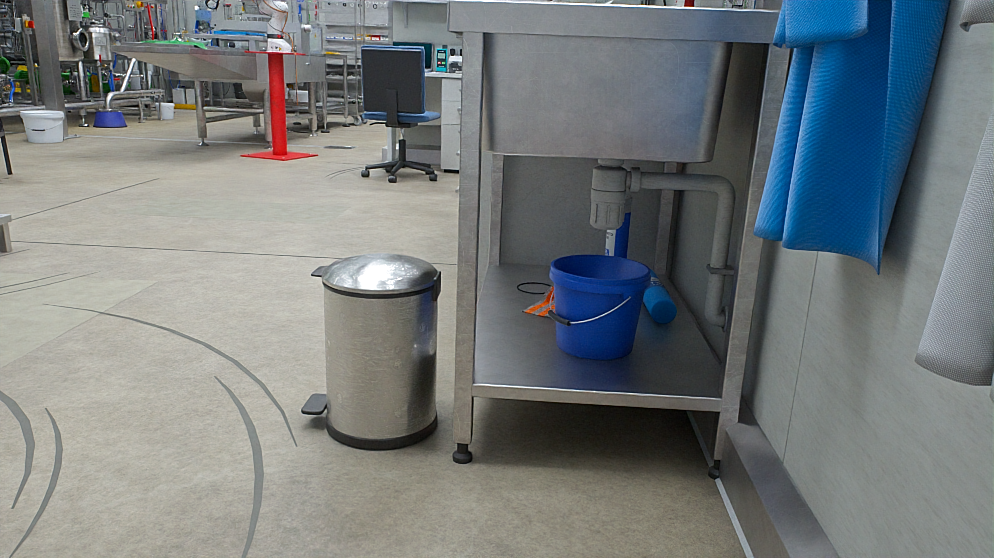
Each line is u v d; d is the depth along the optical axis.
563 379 1.517
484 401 1.817
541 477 1.489
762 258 1.457
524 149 1.378
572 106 1.348
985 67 0.754
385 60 4.834
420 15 5.829
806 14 0.918
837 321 1.085
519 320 1.861
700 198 2.038
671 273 2.411
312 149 6.780
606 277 1.761
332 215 3.925
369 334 1.495
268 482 1.433
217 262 2.946
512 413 1.760
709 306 1.663
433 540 1.279
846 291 1.059
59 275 2.694
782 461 1.284
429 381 1.601
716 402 1.459
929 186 0.850
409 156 6.095
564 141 1.369
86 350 2.030
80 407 1.704
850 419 1.024
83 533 1.260
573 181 2.339
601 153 1.372
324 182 4.977
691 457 1.590
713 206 1.883
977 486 0.731
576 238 2.390
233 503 1.362
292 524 1.307
